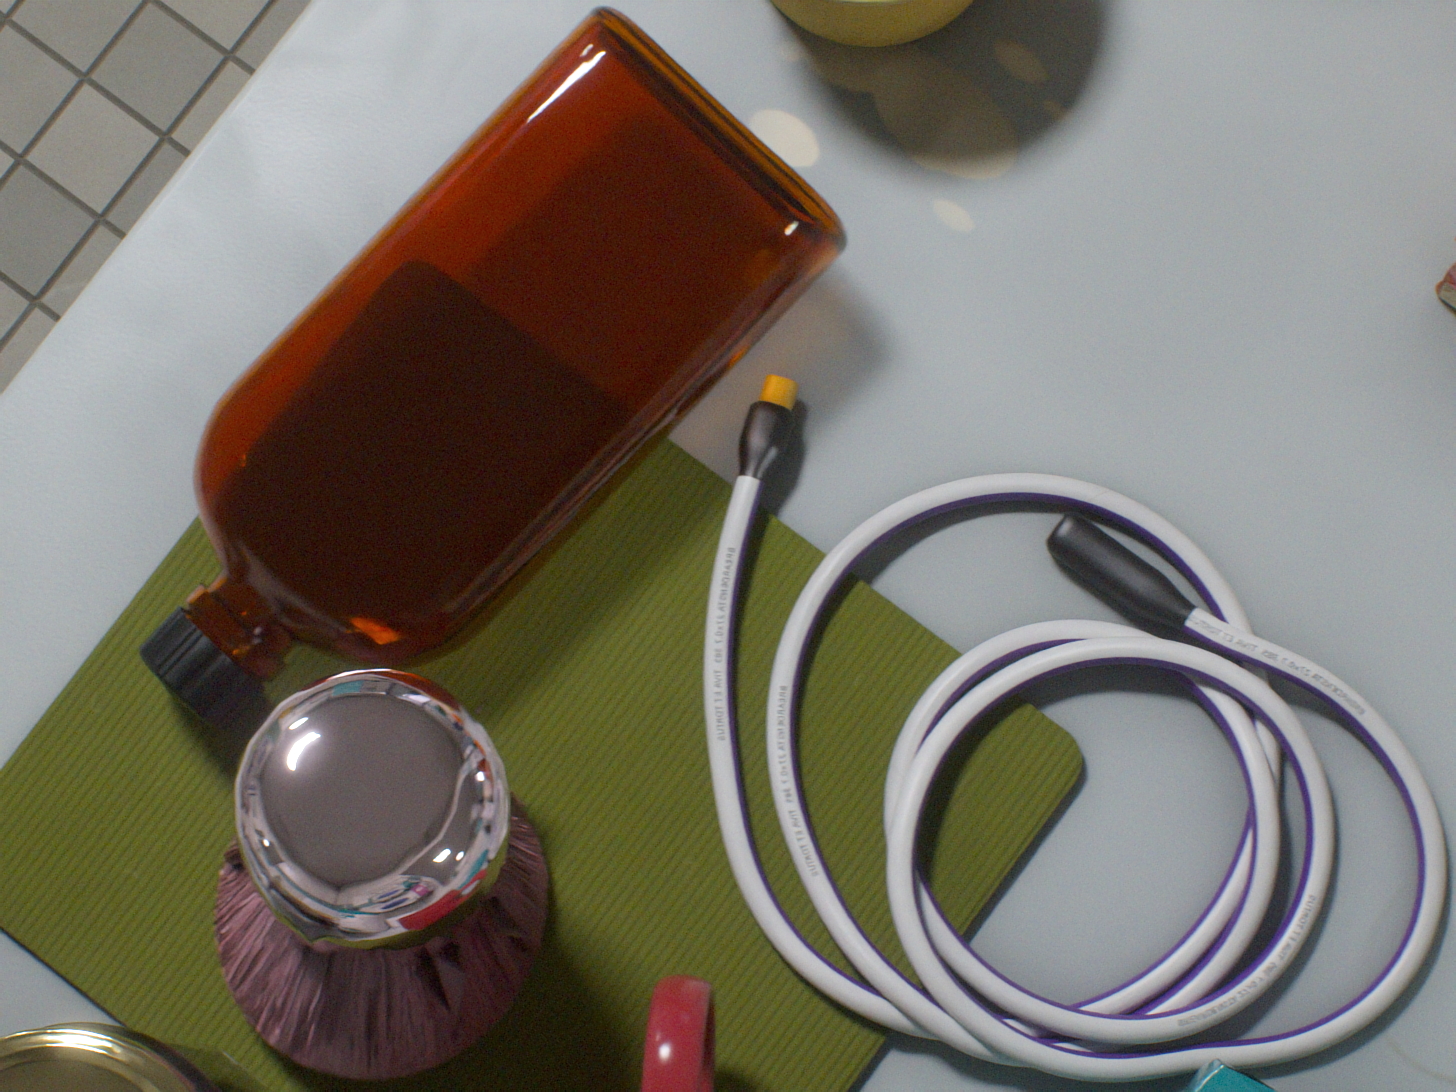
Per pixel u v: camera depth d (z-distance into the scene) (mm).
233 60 1939
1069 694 1053
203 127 1932
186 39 1941
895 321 1075
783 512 1066
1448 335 1067
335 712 938
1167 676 1053
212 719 1030
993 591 1060
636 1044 1037
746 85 1090
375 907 928
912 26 1070
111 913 1050
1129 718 1051
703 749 1051
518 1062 1037
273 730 940
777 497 1067
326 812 930
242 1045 1042
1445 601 1053
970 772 1046
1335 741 1048
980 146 1082
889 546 1063
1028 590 1059
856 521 1065
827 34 1083
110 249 1922
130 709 1060
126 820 1054
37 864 1053
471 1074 1037
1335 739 1048
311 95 1095
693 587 1059
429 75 1094
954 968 1031
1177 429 1066
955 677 1043
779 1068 1034
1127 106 1083
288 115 1094
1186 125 1081
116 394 1081
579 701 1055
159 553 1073
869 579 1062
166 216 1090
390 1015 1005
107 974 1047
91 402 1081
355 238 1087
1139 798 1047
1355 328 1068
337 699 940
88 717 1060
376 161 1090
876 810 1045
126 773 1057
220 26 1941
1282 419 1065
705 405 1073
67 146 1933
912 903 1025
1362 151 1078
